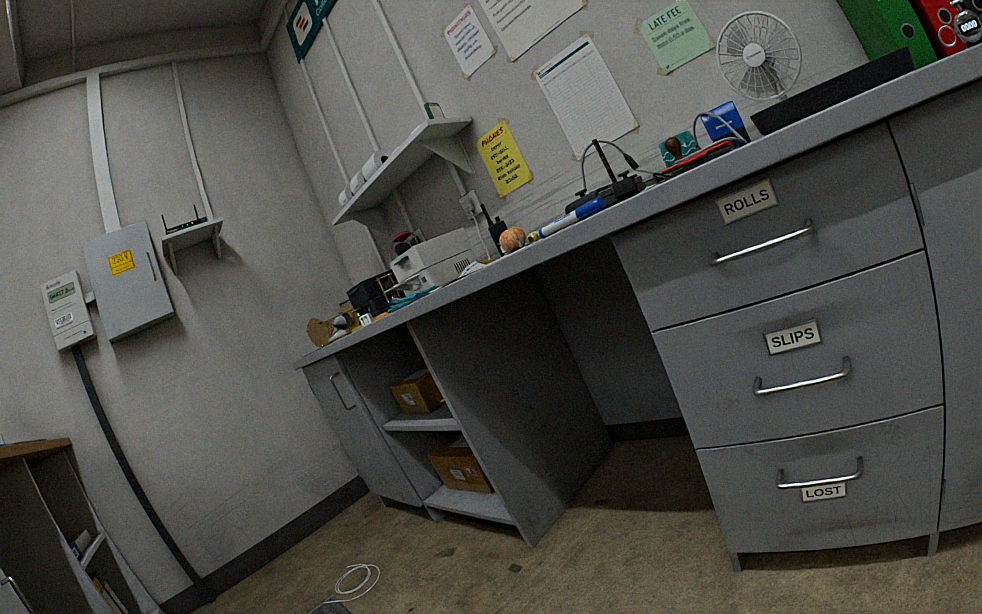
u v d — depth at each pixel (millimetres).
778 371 486
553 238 607
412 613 919
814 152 380
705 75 872
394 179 1567
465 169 1398
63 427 986
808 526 506
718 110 665
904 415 378
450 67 1325
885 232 352
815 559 553
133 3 1283
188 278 1590
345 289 2175
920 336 347
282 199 2035
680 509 928
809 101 388
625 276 1177
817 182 389
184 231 1463
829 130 340
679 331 564
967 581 270
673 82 927
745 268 478
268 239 1931
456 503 1276
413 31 1365
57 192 1140
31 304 984
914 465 374
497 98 1259
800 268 432
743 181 446
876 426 407
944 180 286
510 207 1377
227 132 1868
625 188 644
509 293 1268
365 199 1625
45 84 1051
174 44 1674
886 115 293
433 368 1013
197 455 1407
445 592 976
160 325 1444
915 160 304
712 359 544
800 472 498
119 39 1409
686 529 847
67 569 561
